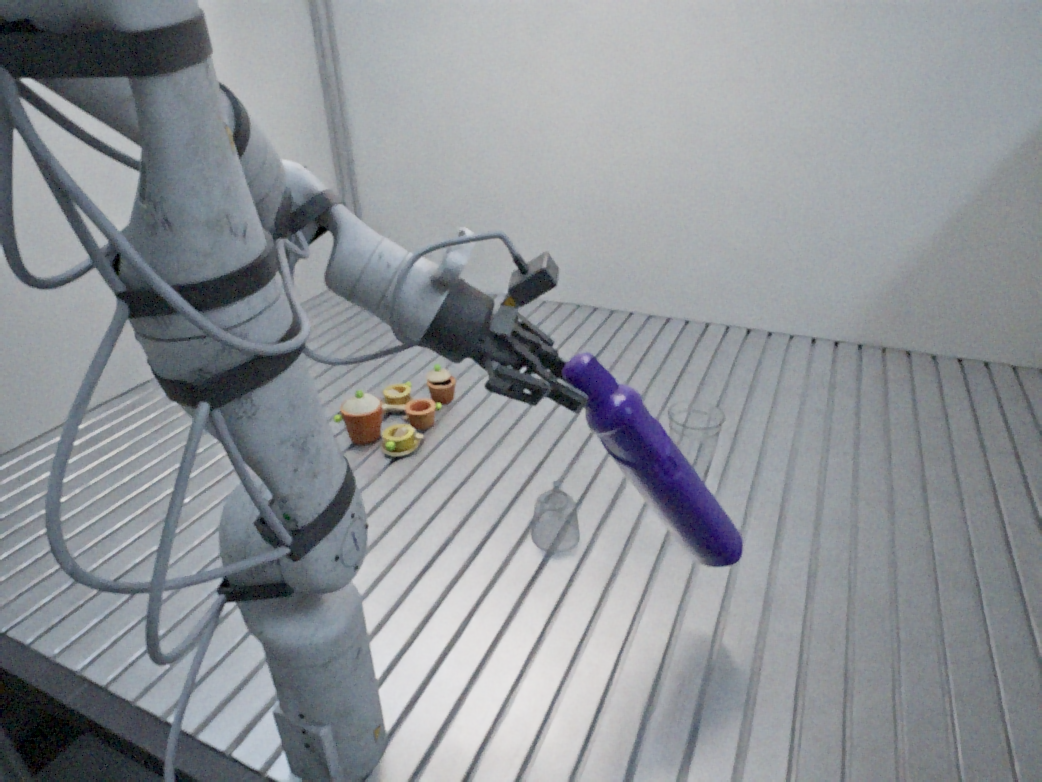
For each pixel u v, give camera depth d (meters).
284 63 1.635
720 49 1.361
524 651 0.785
